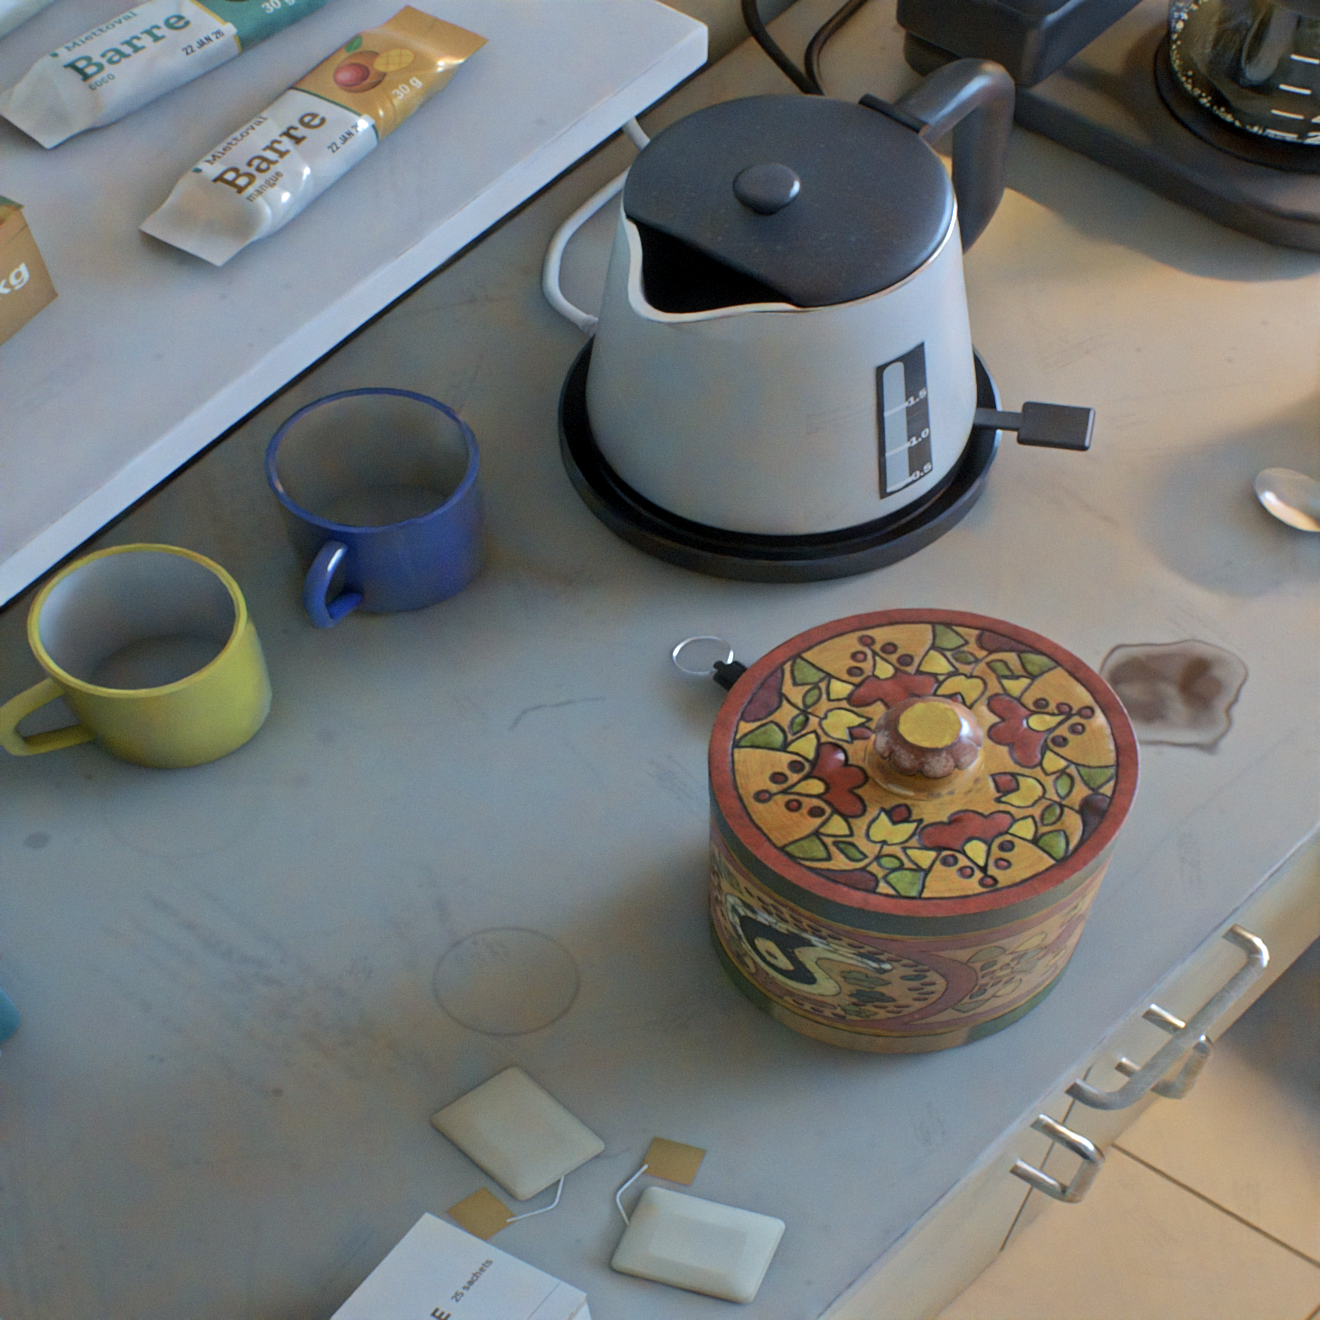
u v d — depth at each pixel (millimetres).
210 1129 1205
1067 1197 1534
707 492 1276
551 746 1287
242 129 889
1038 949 1123
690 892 1253
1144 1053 1662
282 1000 1232
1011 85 1232
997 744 1071
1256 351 1381
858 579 1325
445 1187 1192
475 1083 1213
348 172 900
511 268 1408
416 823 1270
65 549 857
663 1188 1191
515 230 1419
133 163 903
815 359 1176
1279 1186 2072
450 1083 1213
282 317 874
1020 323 1390
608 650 1309
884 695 1081
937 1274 1693
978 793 1062
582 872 1258
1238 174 1385
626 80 916
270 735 1291
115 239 889
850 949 1091
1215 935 1252
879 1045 1206
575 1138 1196
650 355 1203
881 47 1471
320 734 1291
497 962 1239
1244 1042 2124
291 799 1276
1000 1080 1211
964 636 1092
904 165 1166
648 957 1239
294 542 1276
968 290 1399
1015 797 1061
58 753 1288
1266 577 1323
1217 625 1311
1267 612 1314
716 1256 1171
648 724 1291
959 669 1086
